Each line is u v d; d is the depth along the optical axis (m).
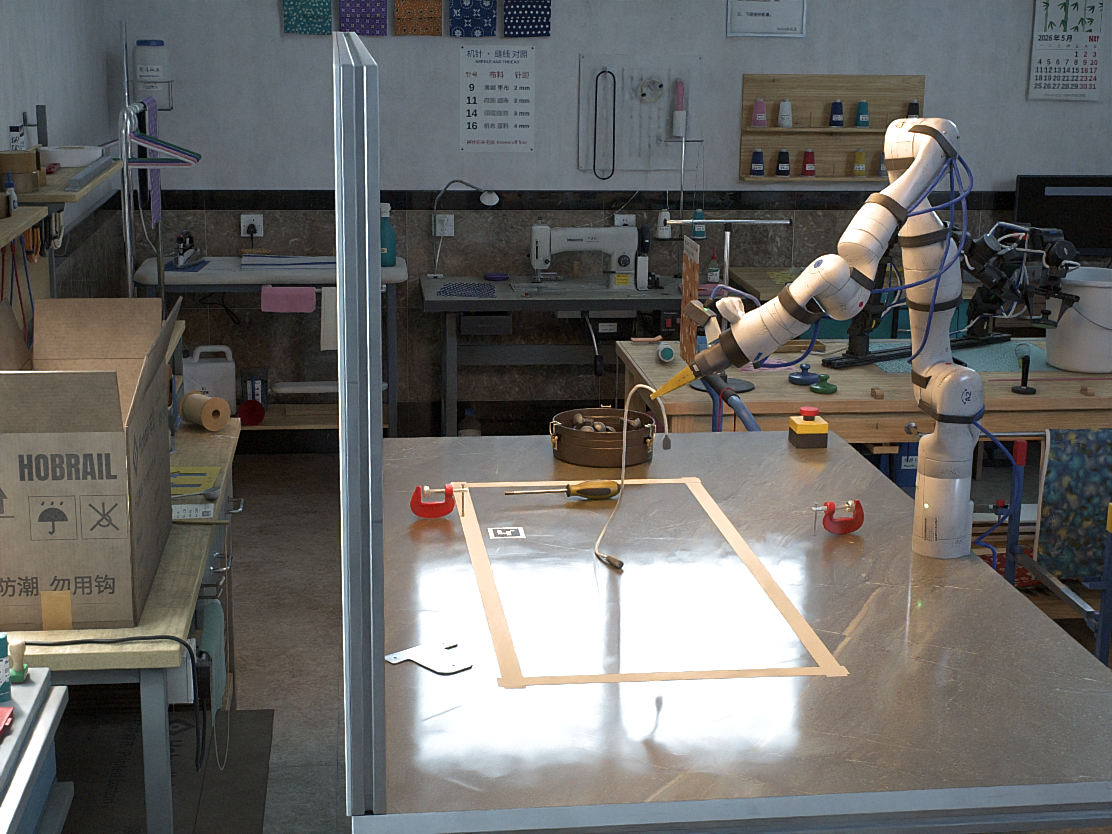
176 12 6.641
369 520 1.910
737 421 4.647
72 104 5.851
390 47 6.767
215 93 6.731
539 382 7.143
